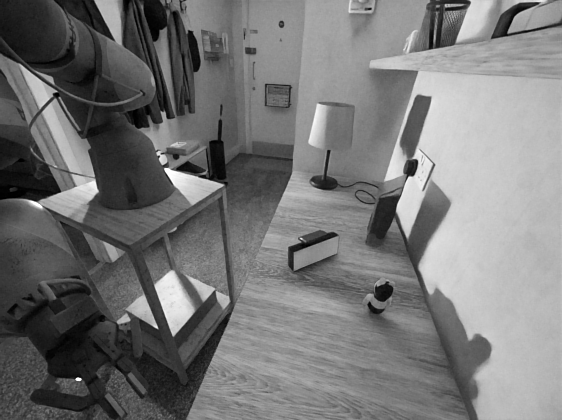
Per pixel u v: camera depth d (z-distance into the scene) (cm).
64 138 125.9
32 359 114.2
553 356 27.4
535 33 14.6
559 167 30.0
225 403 36.7
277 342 45.1
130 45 153.1
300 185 103.9
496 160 41.2
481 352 38.0
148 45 160.9
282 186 286.1
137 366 113.5
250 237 200.5
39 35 38.6
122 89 59.6
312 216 83.0
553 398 26.7
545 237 30.4
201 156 271.2
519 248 34.0
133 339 35.1
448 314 48.0
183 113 216.6
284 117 341.8
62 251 36.1
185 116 230.0
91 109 54.8
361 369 41.7
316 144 91.0
